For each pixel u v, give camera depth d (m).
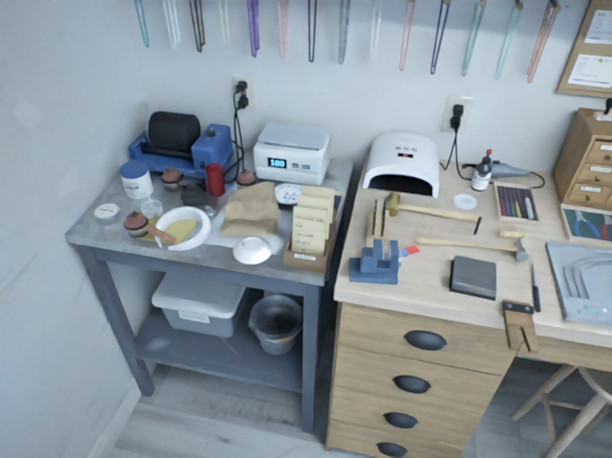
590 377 1.204
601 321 0.946
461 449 1.394
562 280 1.043
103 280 1.354
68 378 1.351
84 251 1.280
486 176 1.271
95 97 1.278
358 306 1.073
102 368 1.524
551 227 1.193
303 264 1.126
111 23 1.296
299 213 1.099
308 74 1.361
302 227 1.117
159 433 1.687
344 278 1.049
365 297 1.024
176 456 1.625
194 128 1.417
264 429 1.703
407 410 1.318
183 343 1.652
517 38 1.176
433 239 1.120
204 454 1.631
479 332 1.040
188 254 1.176
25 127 1.050
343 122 1.437
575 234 1.158
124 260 1.280
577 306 0.986
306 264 1.123
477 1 1.085
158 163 1.442
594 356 1.009
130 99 1.447
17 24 0.984
